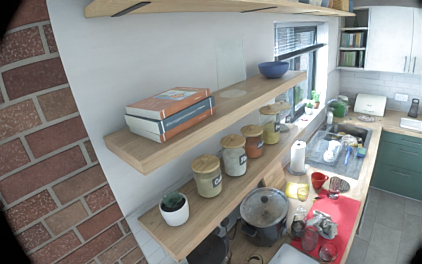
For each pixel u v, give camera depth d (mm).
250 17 951
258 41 1040
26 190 426
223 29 831
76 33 453
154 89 650
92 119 525
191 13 696
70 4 426
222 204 699
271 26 1108
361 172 1463
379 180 2292
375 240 1792
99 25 488
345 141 2049
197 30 731
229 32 862
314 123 2088
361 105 2395
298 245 1020
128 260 691
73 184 514
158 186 738
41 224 460
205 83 815
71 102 479
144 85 621
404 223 1872
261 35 1050
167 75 676
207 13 750
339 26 2205
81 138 513
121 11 460
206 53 787
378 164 2240
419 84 2086
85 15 449
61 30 426
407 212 1985
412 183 2031
